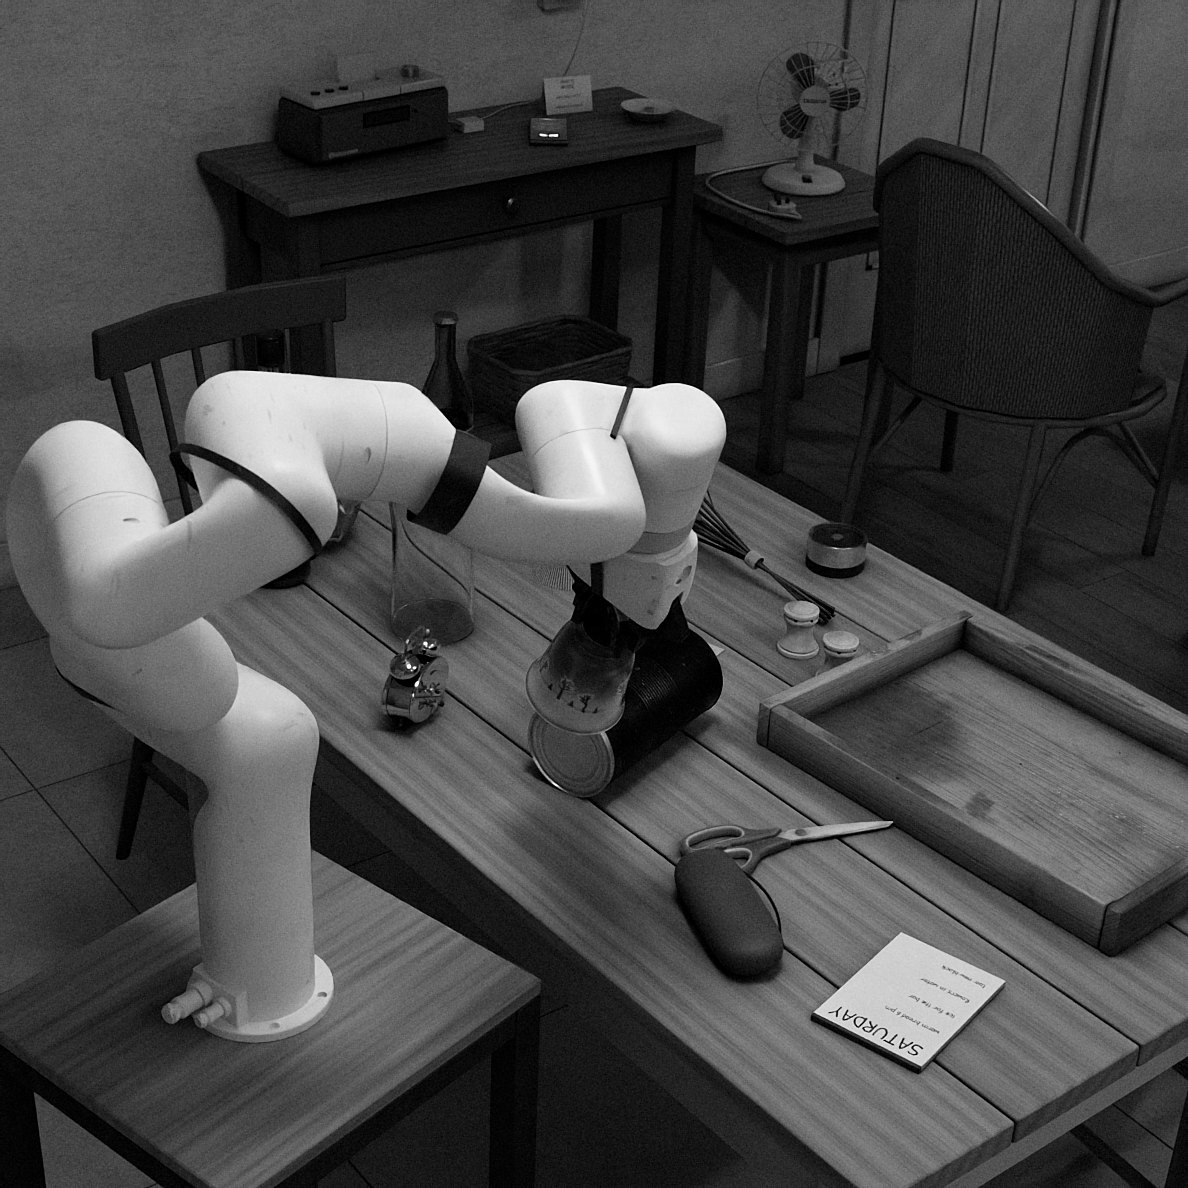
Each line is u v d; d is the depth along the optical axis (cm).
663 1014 175.1
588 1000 193.9
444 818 199.1
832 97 433.2
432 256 416.9
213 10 366.5
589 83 405.2
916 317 385.6
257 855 165.7
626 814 200.8
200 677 153.3
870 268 497.1
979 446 463.2
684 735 213.7
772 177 438.3
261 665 222.7
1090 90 517.3
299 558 137.2
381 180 362.8
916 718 216.0
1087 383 379.1
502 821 199.0
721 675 212.5
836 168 453.9
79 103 358.8
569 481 149.2
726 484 266.6
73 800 329.4
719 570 245.9
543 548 147.9
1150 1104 276.7
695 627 233.6
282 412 137.7
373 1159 262.5
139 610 134.9
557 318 431.7
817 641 231.9
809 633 227.9
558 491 149.5
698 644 211.5
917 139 368.4
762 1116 165.9
